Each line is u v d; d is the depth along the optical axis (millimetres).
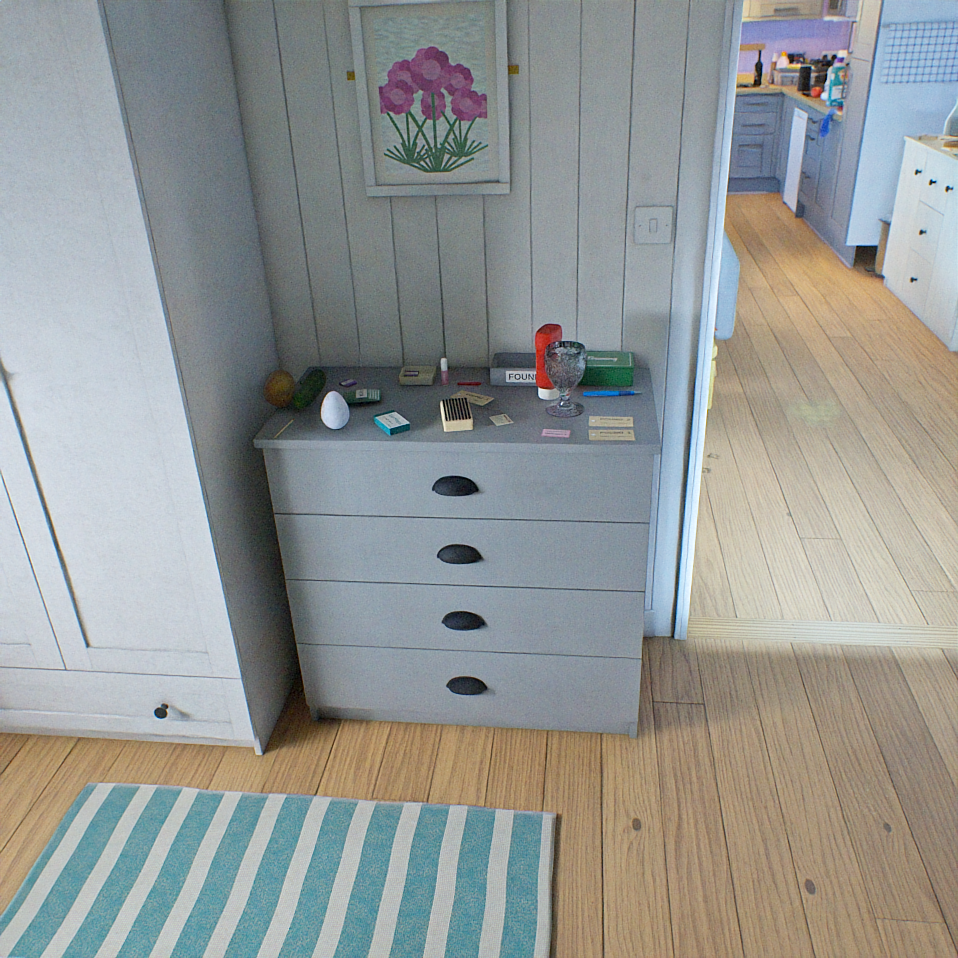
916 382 4188
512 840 1996
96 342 1750
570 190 2049
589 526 1959
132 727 2244
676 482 2373
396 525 2018
